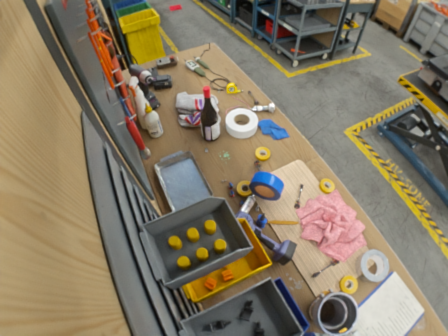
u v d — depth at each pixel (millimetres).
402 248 1658
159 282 330
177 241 390
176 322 298
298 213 930
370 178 2045
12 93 137
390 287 743
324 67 3032
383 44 3577
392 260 805
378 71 3051
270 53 3201
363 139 2310
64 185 184
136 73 1087
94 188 246
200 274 357
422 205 1864
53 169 173
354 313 592
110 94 683
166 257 401
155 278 316
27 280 90
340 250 829
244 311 347
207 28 3680
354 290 735
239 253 361
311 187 999
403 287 737
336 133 2353
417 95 1736
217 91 1358
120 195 322
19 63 158
